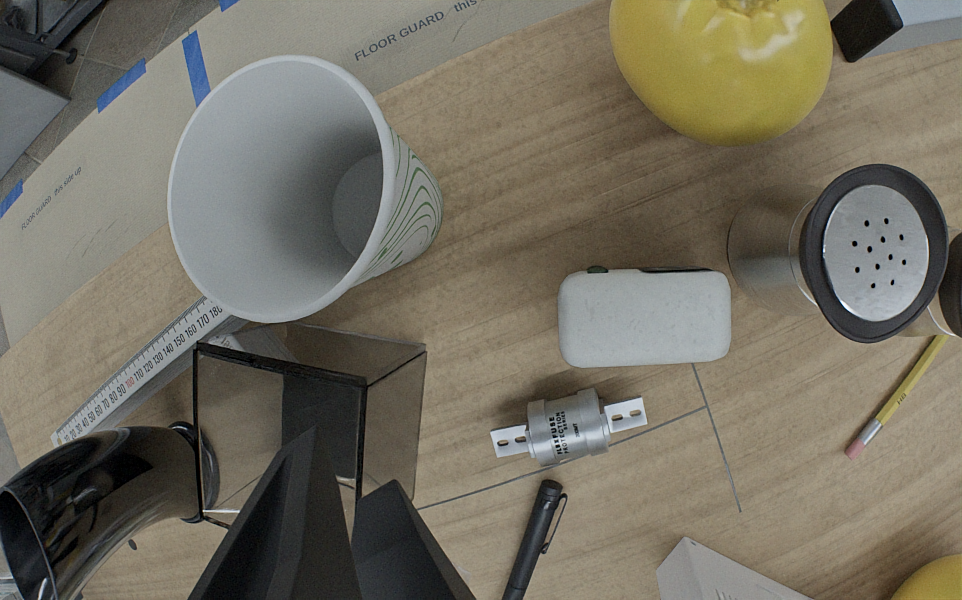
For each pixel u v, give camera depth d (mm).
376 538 100
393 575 93
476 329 258
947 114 213
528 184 250
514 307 254
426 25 1007
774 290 185
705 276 191
